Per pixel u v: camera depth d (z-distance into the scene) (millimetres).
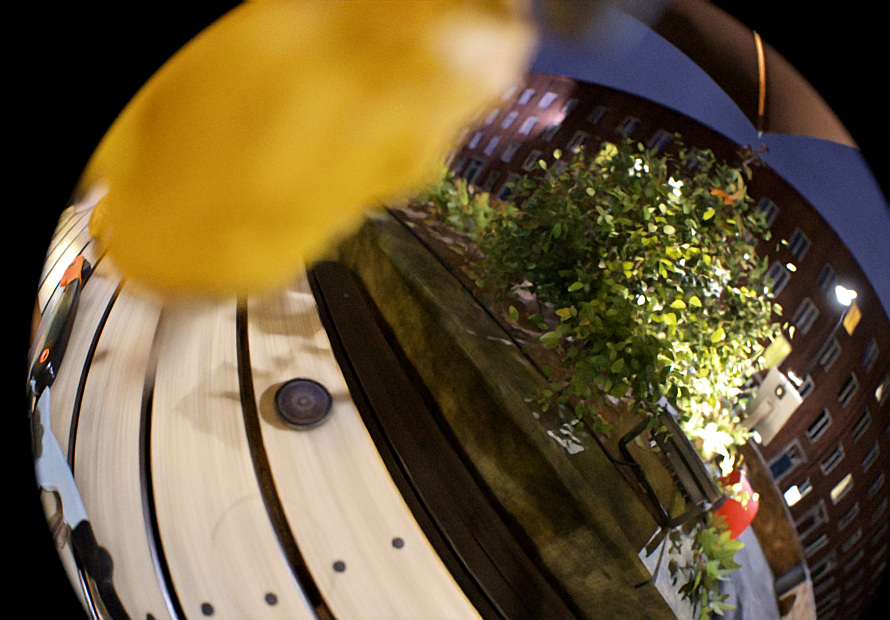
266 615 77
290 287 243
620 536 388
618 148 403
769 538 2898
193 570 66
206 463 106
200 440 110
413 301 710
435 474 541
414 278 653
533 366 620
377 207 940
